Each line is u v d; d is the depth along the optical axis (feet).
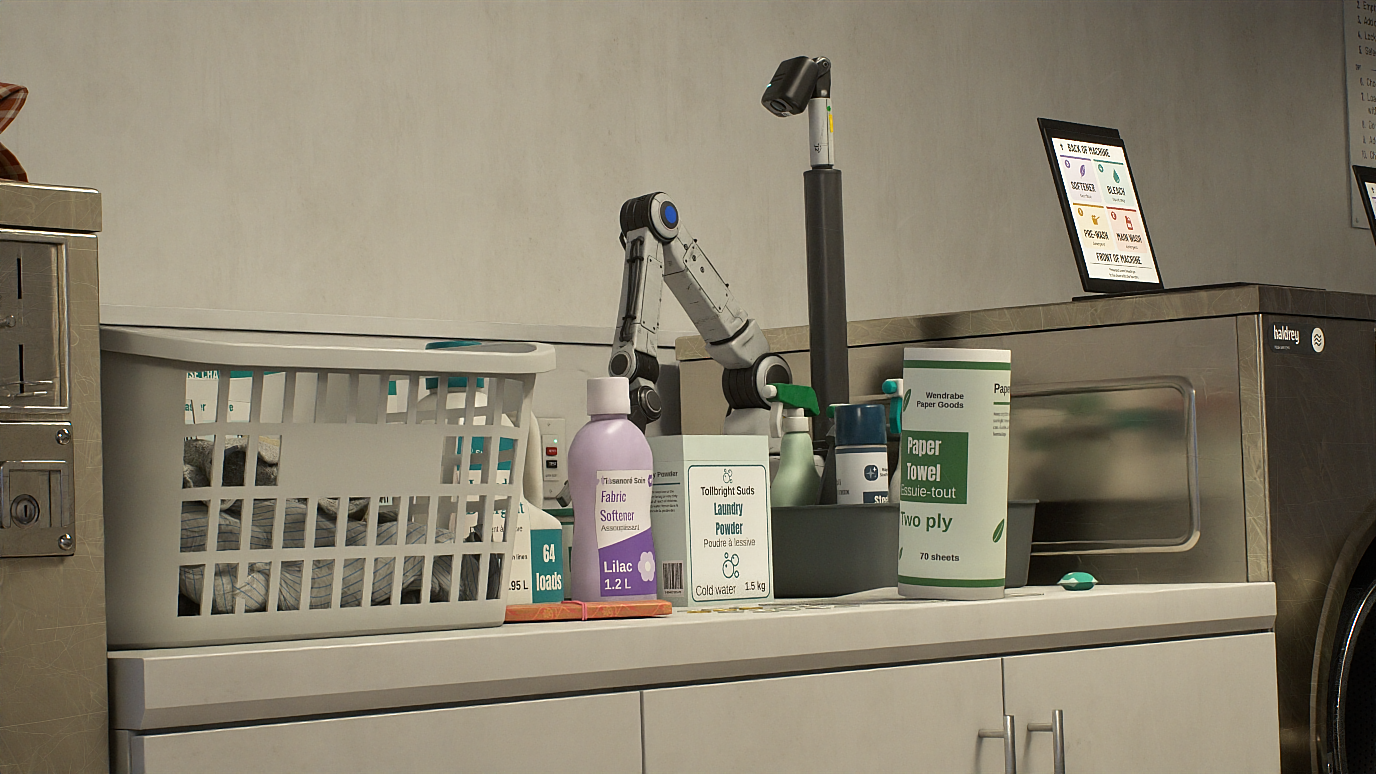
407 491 9.066
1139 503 12.732
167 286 13.208
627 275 12.878
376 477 8.959
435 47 14.564
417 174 14.421
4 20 12.620
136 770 7.797
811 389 12.591
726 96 16.239
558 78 15.223
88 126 12.926
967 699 10.568
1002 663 10.756
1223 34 20.319
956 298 17.767
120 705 7.840
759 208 16.400
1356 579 13.088
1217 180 20.148
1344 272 21.426
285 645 8.382
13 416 7.569
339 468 8.838
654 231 12.905
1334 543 12.729
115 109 13.043
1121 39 19.328
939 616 10.453
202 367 8.403
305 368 8.692
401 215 14.324
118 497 8.355
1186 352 12.591
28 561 7.578
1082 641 11.159
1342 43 21.599
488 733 8.740
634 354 12.665
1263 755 12.102
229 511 8.923
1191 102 19.948
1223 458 12.465
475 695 8.719
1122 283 13.274
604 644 9.129
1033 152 18.478
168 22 13.298
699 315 13.206
